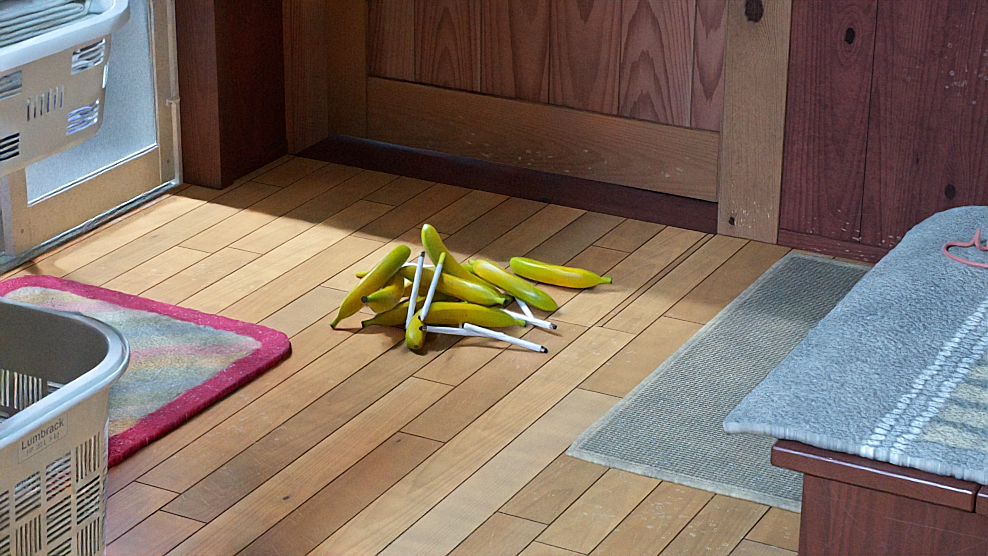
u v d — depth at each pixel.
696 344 3.208
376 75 4.032
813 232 3.567
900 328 2.171
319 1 3.994
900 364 2.091
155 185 3.802
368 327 3.268
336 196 3.808
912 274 2.311
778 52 3.486
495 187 3.859
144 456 2.860
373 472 2.824
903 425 1.966
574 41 3.809
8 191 3.450
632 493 2.776
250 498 2.754
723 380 3.090
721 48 3.680
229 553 2.622
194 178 3.848
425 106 3.992
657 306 3.355
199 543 2.644
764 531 2.685
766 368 3.130
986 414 1.990
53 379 2.194
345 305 3.246
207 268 3.485
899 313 2.209
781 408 1.999
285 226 3.667
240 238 3.613
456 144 3.987
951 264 2.336
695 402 3.020
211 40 3.729
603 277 3.414
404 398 3.036
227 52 3.765
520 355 3.177
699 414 2.984
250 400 3.024
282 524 2.691
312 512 2.721
